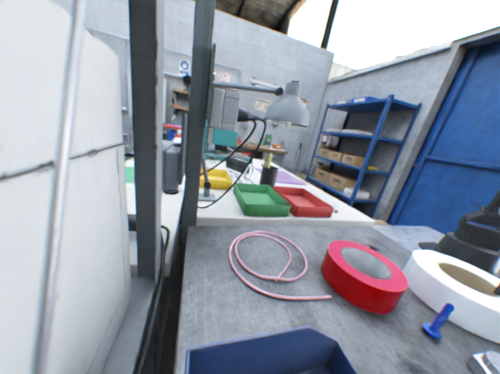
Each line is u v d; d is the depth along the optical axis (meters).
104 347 0.182
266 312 0.253
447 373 0.218
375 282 0.279
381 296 0.272
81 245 0.130
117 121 0.173
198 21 0.307
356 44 2.873
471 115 1.695
